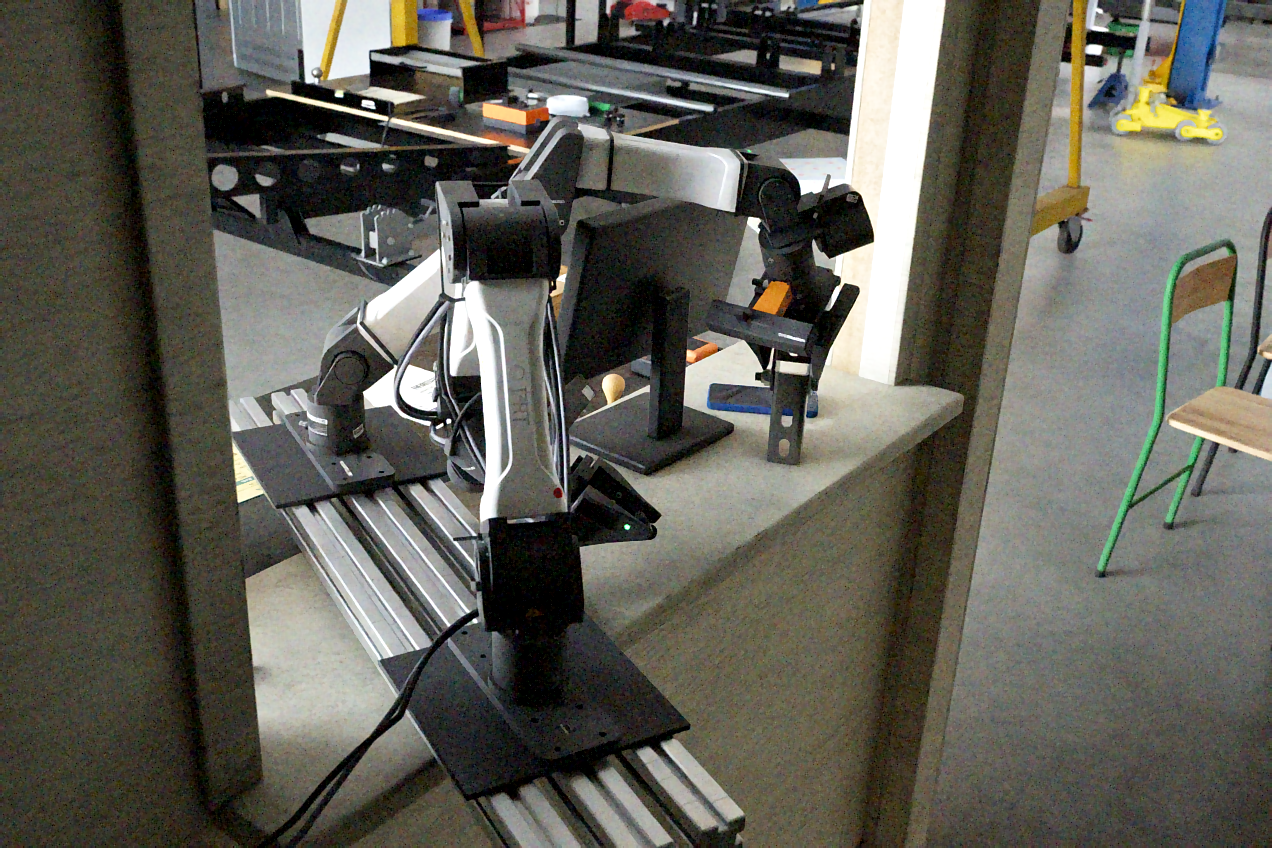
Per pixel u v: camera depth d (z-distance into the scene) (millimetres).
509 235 1091
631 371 2106
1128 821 2577
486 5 11259
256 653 1232
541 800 1007
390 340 1438
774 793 1991
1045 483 3899
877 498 1988
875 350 1889
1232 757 2771
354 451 1495
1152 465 4044
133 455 900
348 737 1128
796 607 1862
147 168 834
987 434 2061
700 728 1725
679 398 1662
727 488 1578
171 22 818
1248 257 6120
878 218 1822
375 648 1219
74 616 898
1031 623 3206
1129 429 4282
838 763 2177
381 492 1443
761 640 1799
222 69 9138
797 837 2122
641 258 1541
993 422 2068
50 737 910
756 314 1481
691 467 1624
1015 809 2593
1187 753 2777
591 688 1128
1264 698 2968
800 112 6326
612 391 1884
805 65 10372
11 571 850
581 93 6215
